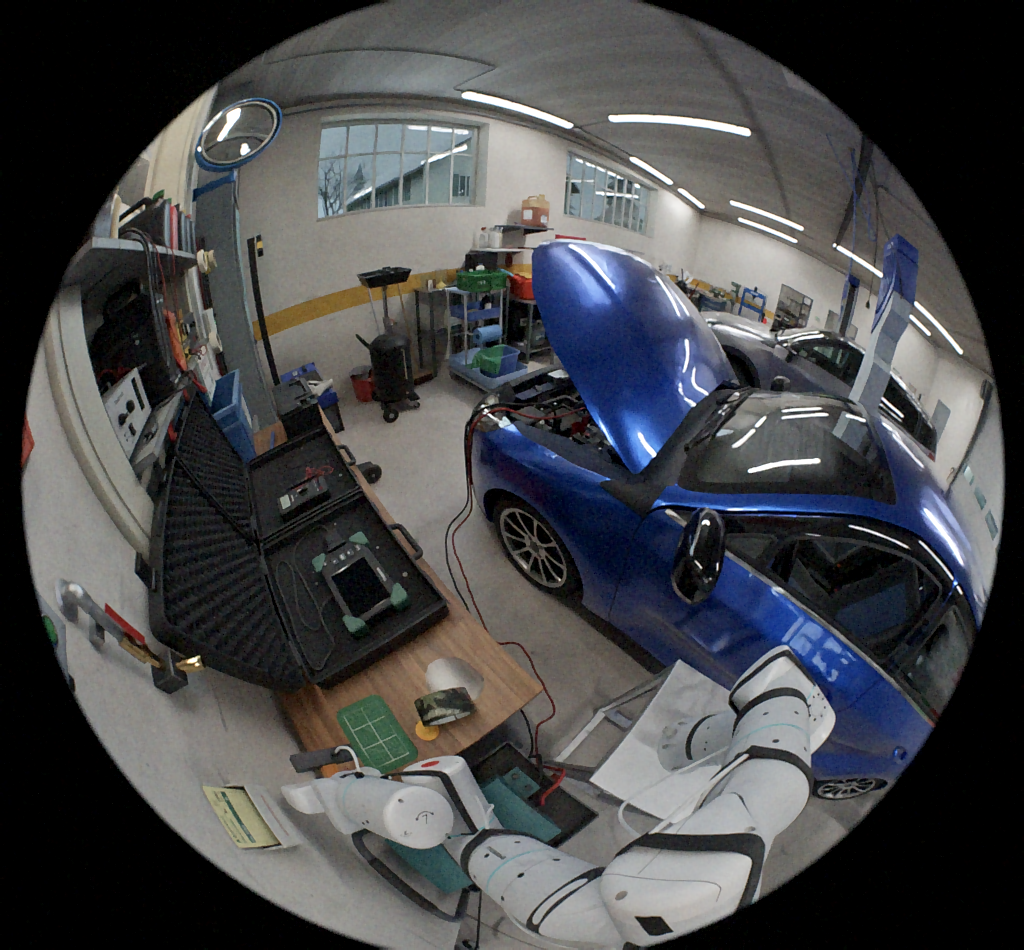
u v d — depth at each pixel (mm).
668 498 949
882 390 1110
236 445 996
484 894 416
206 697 261
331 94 828
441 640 692
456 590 1695
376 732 498
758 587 717
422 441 2655
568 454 1214
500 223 3175
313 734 456
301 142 1169
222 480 722
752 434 1294
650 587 1020
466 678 626
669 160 2766
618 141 2556
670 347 1226
